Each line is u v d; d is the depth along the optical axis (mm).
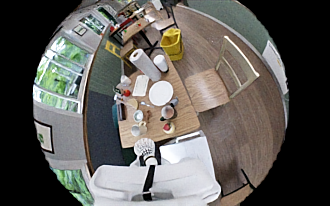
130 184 87
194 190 72
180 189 78
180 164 130
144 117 652
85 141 721
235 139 858
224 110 1023
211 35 1359
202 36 1444
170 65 671
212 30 1373
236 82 511
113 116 1104
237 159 757
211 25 1411
